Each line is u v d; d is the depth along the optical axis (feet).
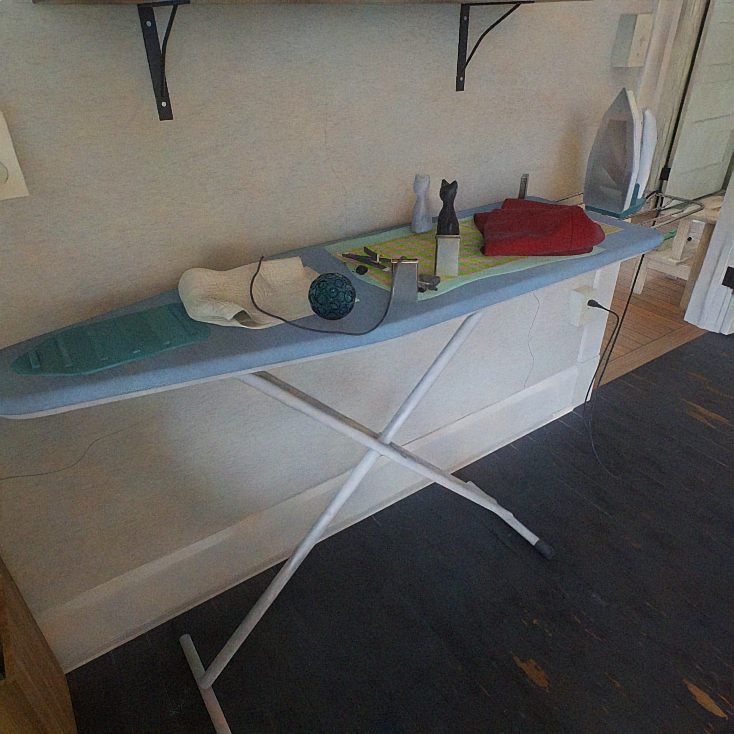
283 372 4.205
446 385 5.388
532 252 3.326
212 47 2.984
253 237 3.592
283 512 4.782
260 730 3.809
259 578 4.849
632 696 3.962
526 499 5.595
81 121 2.798
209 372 2.392
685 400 6.988
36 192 2.822
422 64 3.734
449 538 5.190
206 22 2.917
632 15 4.469
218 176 3.298
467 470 5.967
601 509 5.467
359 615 4.533
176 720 3.872
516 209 3.839
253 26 3.052
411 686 4.045
